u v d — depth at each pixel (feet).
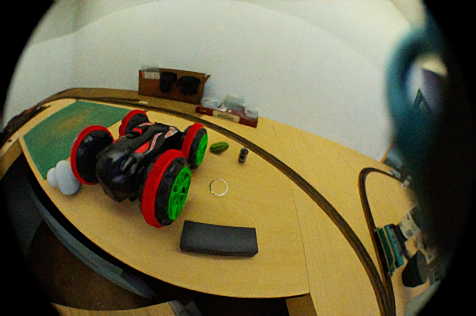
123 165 0.498
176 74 1.954
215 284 0.465
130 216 0.597
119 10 1.266
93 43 1.541
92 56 1.739
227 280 0.492
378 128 2.292
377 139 2.439
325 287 0.476
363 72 1.758
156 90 2.102
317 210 0.978
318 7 1.322
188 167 0.649
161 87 2.010
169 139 0.819
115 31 1.525
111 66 1.982
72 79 1.958
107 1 0.967
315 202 1.048
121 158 0.517
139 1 1.261
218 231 0.620
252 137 1.722
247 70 2.095
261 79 2.158
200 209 0.785
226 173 1.098
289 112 2.423
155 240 0.553
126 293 1.587
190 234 0.569
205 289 0.434
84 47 1.519
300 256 0.649
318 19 1.466
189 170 0.661
